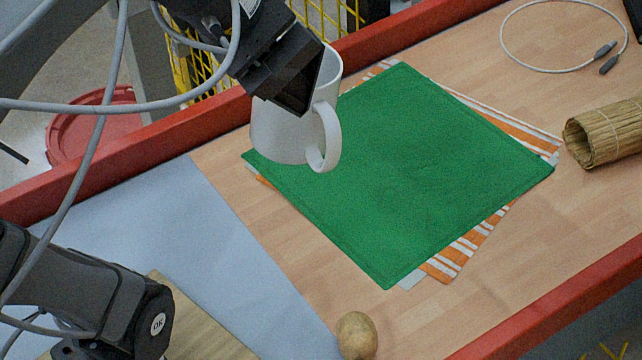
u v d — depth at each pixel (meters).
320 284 0.925
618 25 1.207
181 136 1.057
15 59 0.503
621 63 1.151
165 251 0.966
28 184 0.983
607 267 0.870
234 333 0.889
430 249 0.946
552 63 1.157
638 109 1.007
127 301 0.701
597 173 1.018
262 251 0.960
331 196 1.005
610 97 1.107
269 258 0.953
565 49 1.176
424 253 0.942
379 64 1.167
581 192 0.999
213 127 1.079
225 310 0.909
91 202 1.022
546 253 0.941
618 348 1.920
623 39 1.186
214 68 2.644
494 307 0.896
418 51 1.186
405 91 1.125
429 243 0.952
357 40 1.137
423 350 0.865
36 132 2.482
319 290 0.920
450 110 1.096
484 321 0.885
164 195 1.024
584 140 1.039
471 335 0.874
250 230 0.981
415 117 1.090
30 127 2.497
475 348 0.813
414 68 1.162
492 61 1.165
